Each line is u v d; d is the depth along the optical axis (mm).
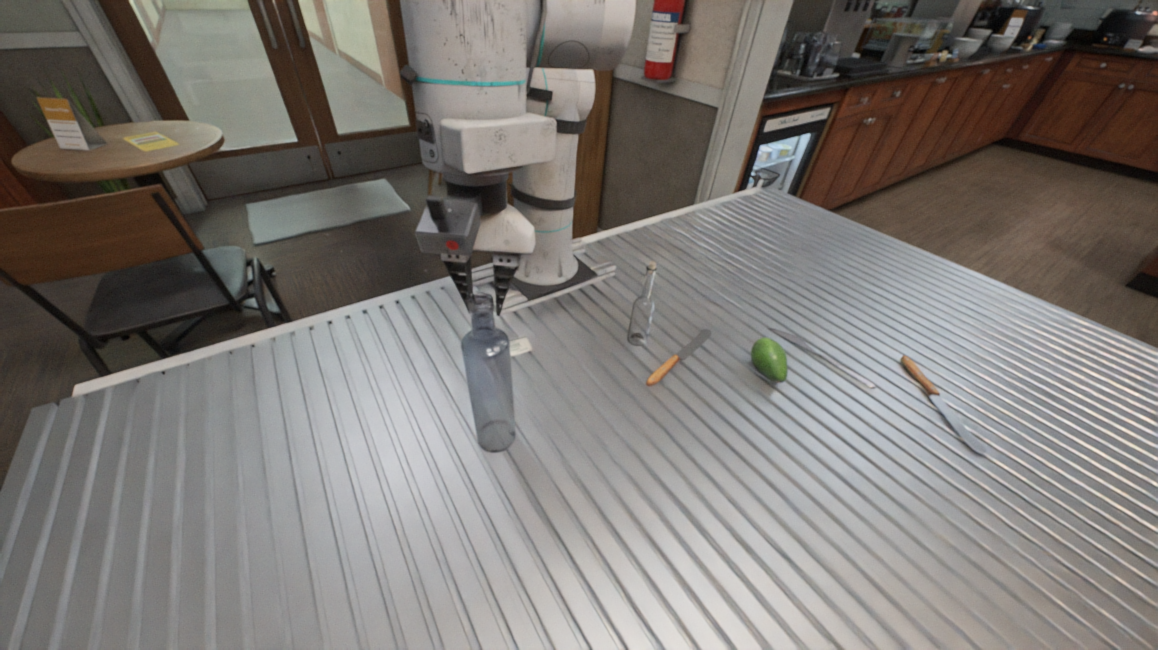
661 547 538
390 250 2391
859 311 941
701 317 909
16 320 1833
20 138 2082
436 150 360
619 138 2091
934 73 2559
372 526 545
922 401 748
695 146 1740
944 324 917
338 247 2394
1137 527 583
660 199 2004
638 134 1978
